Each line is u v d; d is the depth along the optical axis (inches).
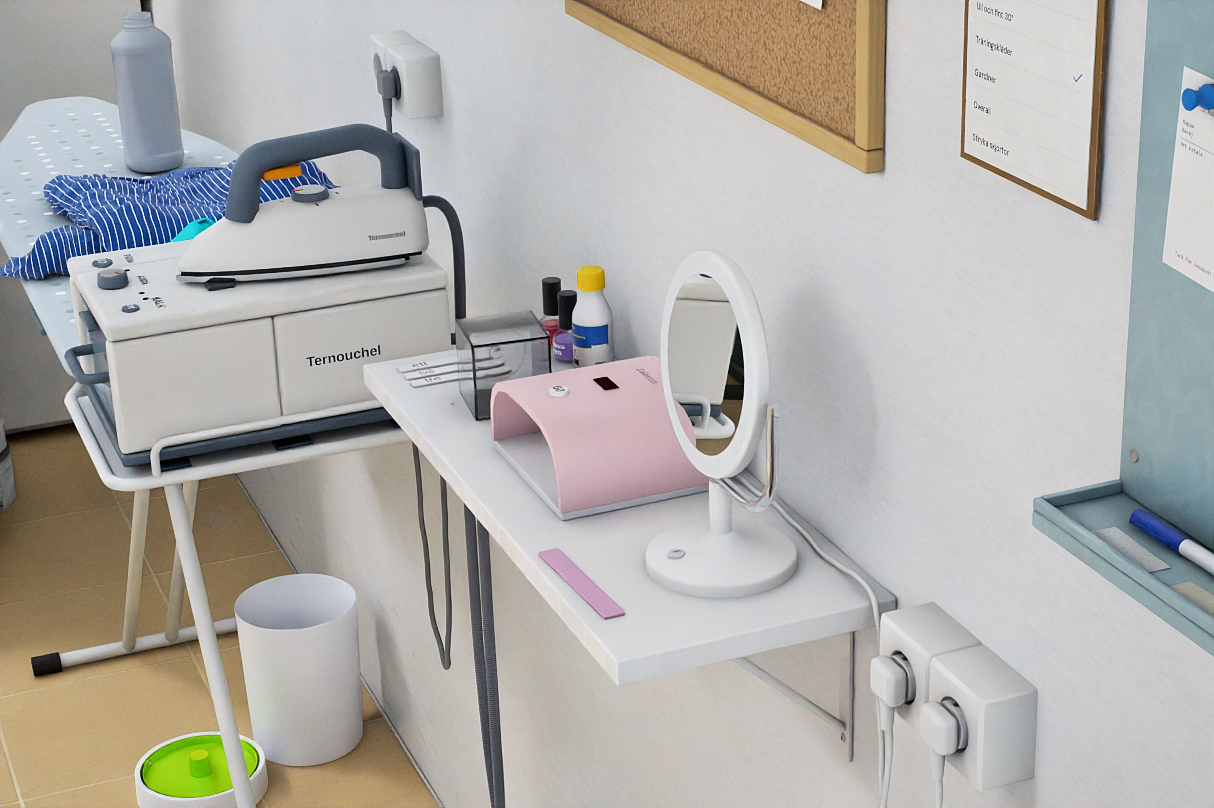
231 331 89.20
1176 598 49.23
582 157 88.41
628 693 94.54
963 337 62.20
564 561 71.64
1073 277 56.37
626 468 74.98
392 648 134.13
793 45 67.94
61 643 149.14
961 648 64.04
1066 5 53.91
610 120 84.83
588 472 74.48
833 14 65.12
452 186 105.78
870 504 69.56
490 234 101.49
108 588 156.45
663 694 90.46
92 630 150.71
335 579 135.89
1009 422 60.64
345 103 121.98
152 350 88.21
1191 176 50.10
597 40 84.64
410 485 123.20
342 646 131.99
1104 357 55.68
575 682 101.23
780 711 79.26
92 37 171.33
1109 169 54.03
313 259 91.23
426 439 81.59
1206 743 54.42
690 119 77.59
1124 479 54.85
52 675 145.11
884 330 66.61
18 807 130.53
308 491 149.19
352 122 121.28
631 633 67.25
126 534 164.52
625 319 87.05
